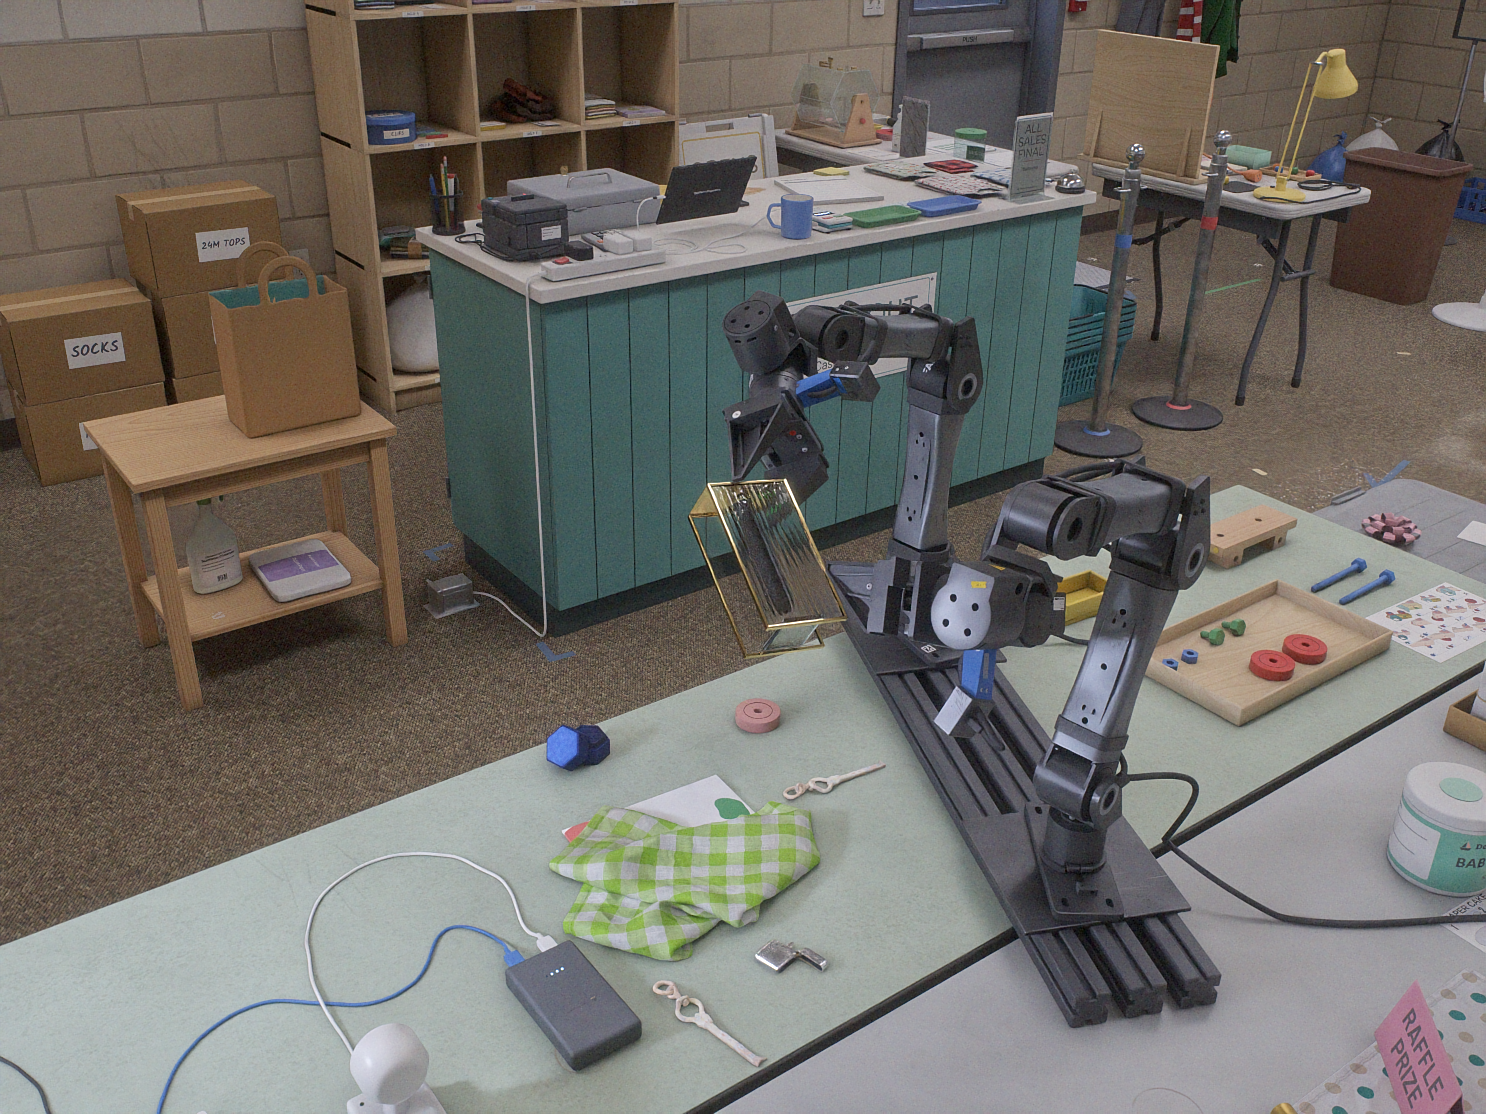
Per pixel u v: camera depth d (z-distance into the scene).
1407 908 1.547
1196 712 1.892
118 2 4.198
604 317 3.178
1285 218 4.618
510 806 1.684
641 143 5.261
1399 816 1.592
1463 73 7.811
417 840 1.624
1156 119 4.949
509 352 3.275
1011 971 1.451
